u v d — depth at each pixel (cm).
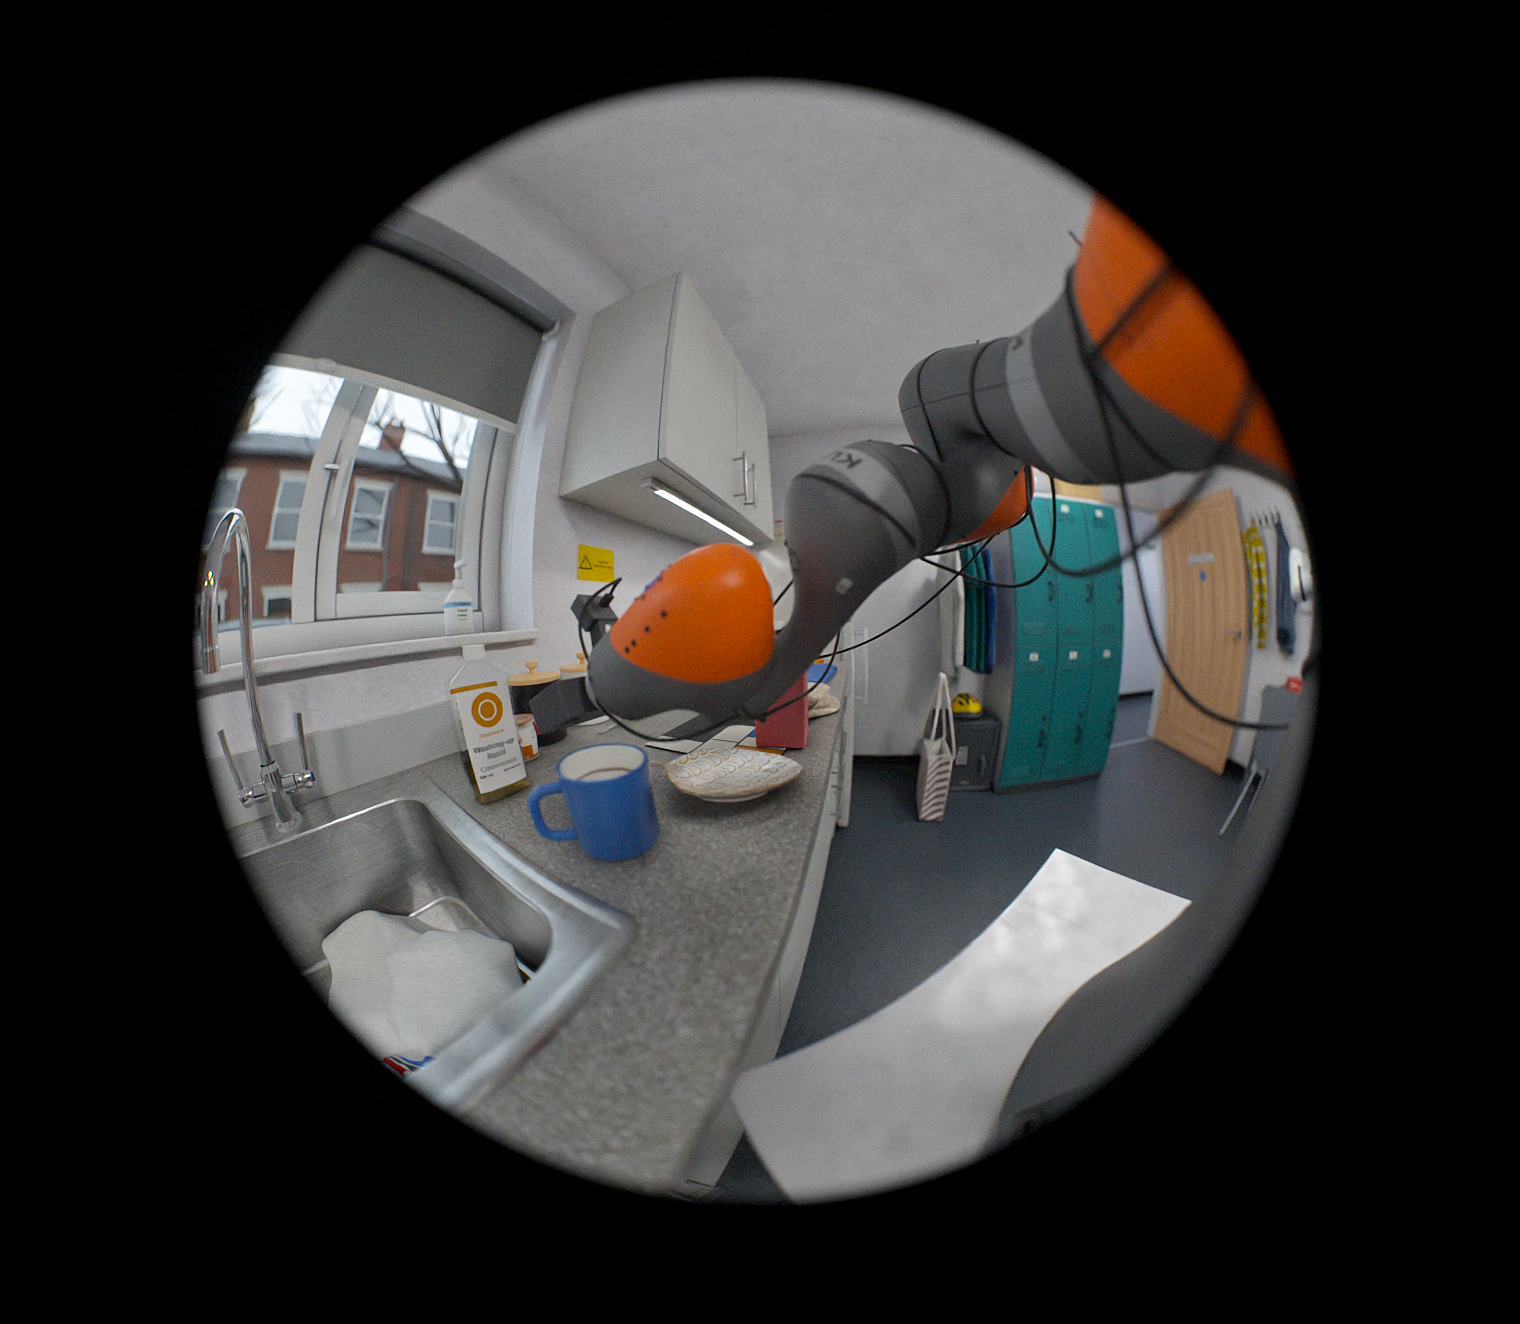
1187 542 88.2
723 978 12.4
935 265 53.4
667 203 33.3
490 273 25.6
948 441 26.7
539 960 17.3
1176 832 47.3
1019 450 17.2
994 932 14.6
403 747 30.1
